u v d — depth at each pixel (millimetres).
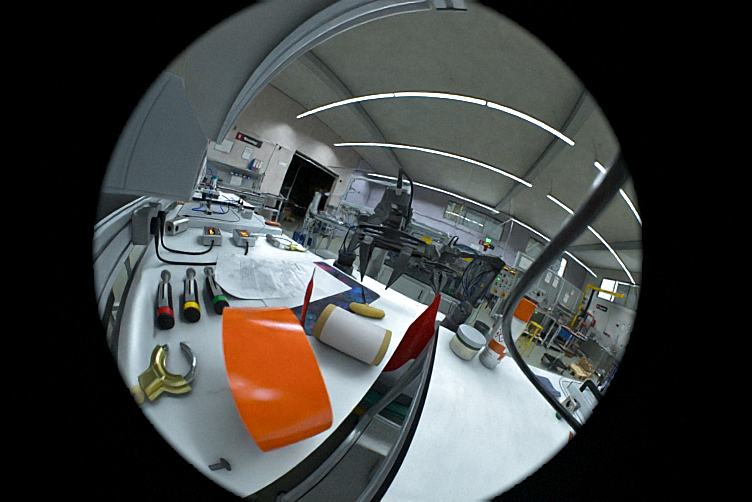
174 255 186
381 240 315
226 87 116
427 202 6737
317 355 200
